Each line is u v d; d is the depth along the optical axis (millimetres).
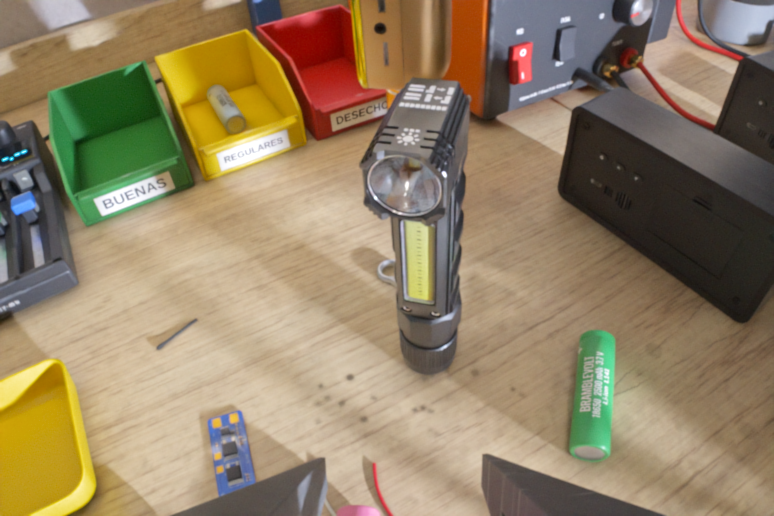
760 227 249
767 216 241
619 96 321
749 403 249
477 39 384
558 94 445
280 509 97
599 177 329
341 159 413
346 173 399
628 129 295
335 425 257
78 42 515
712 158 273
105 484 238
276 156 421
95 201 365
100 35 523
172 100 410
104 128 454
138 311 315
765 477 222
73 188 365
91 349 296
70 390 254
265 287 324
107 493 235
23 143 385
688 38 534
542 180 382
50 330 307
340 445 250
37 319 314
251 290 323
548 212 357
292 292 320
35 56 501
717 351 272
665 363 269
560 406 257
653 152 284
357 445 249
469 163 400
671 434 241
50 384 272
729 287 279
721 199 262
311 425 258
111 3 541
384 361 282
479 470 237
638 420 248
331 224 360
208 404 268
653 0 430
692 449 235
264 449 250
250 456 246
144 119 468
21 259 322
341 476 239
